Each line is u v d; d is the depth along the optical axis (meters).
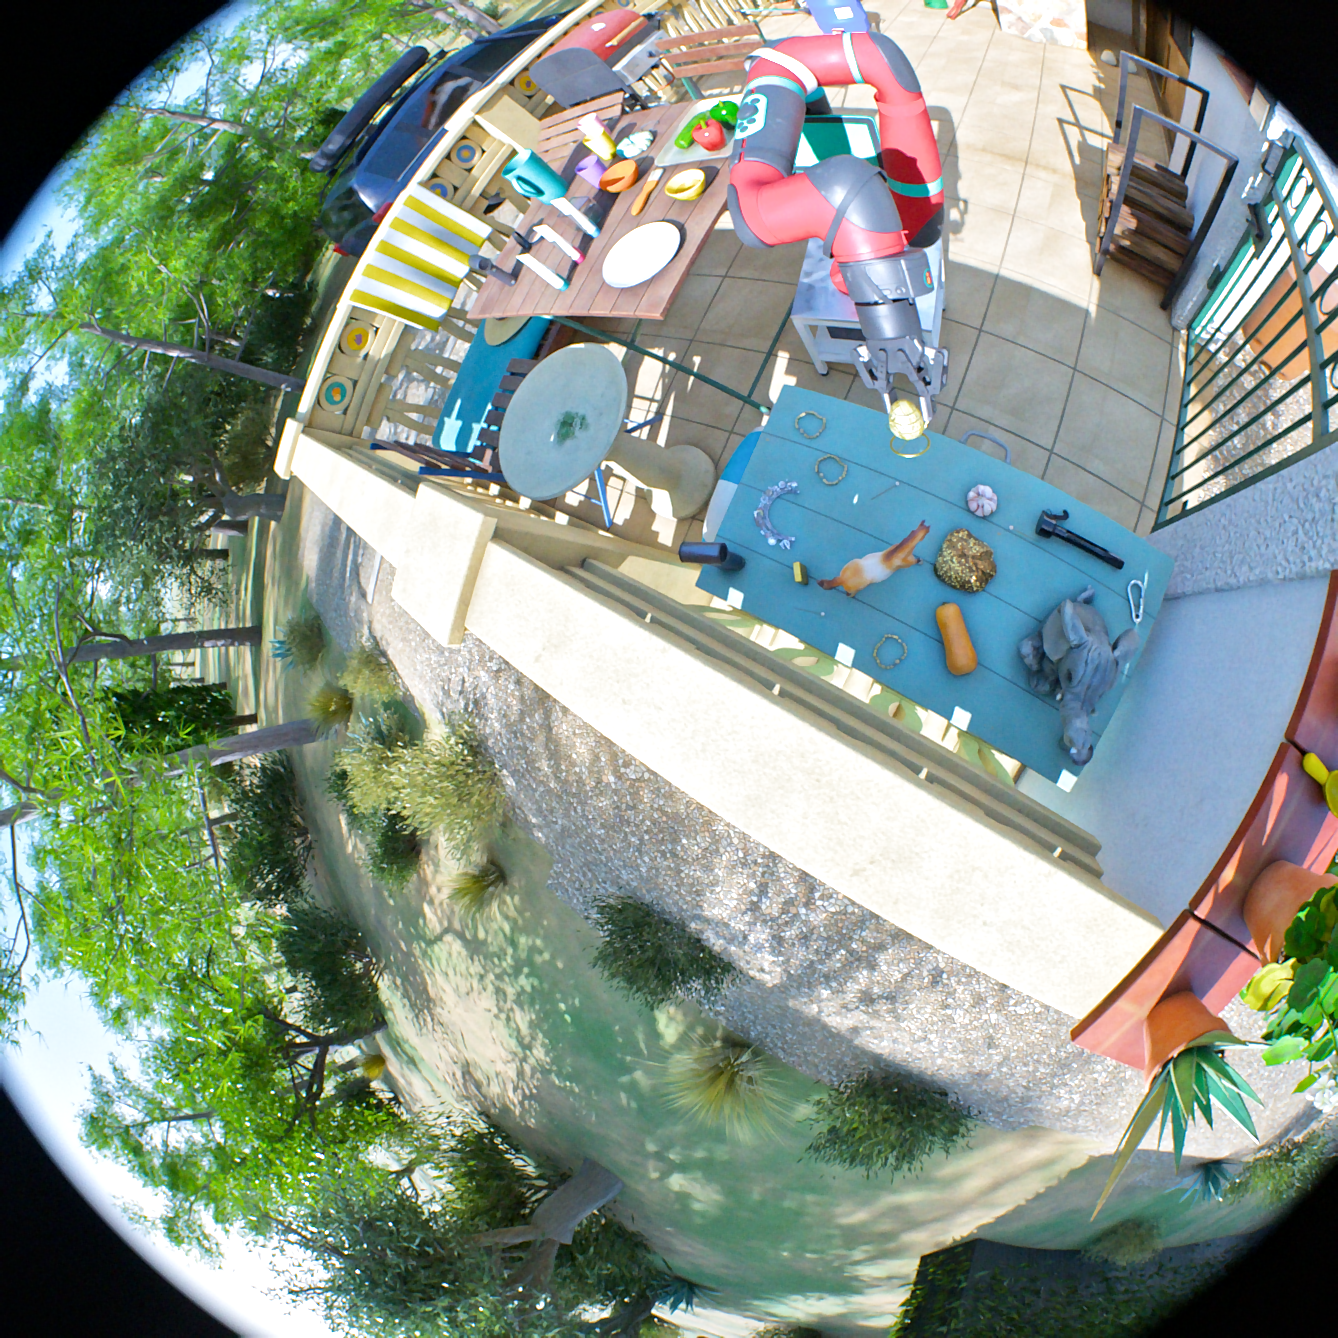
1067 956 0.350
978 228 0.987
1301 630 0.232
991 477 0.725
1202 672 0.461
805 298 1.003
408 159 1.741
